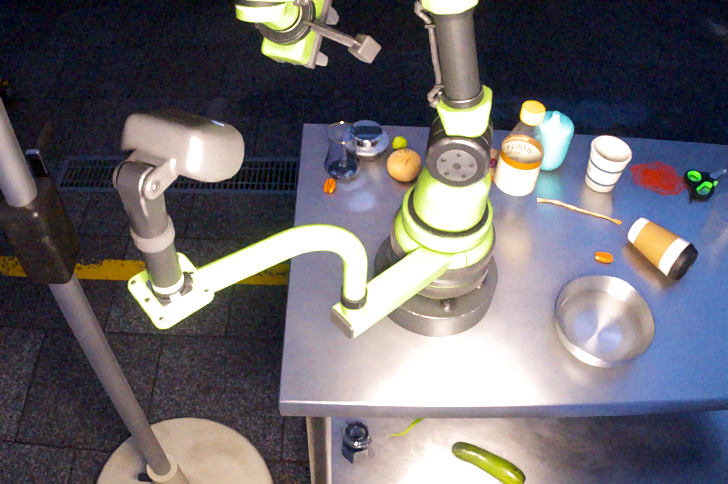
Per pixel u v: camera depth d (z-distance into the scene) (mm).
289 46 756
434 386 890
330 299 977
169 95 2839
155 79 2914
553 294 992
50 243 828
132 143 496
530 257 1037
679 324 961
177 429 1783
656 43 3266
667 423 1454
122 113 2758
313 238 634
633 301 943
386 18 3277
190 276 587
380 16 3287
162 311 565
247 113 2767
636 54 3181
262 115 2760
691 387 891
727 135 2805
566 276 1015
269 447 1843
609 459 1400
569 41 3217
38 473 1749
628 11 3465
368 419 1458
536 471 1383
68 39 3135
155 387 1949
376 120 2757
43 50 3076
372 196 1112
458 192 791
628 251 1051
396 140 1170
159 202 501
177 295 571
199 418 1822
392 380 894
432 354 922
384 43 3128
